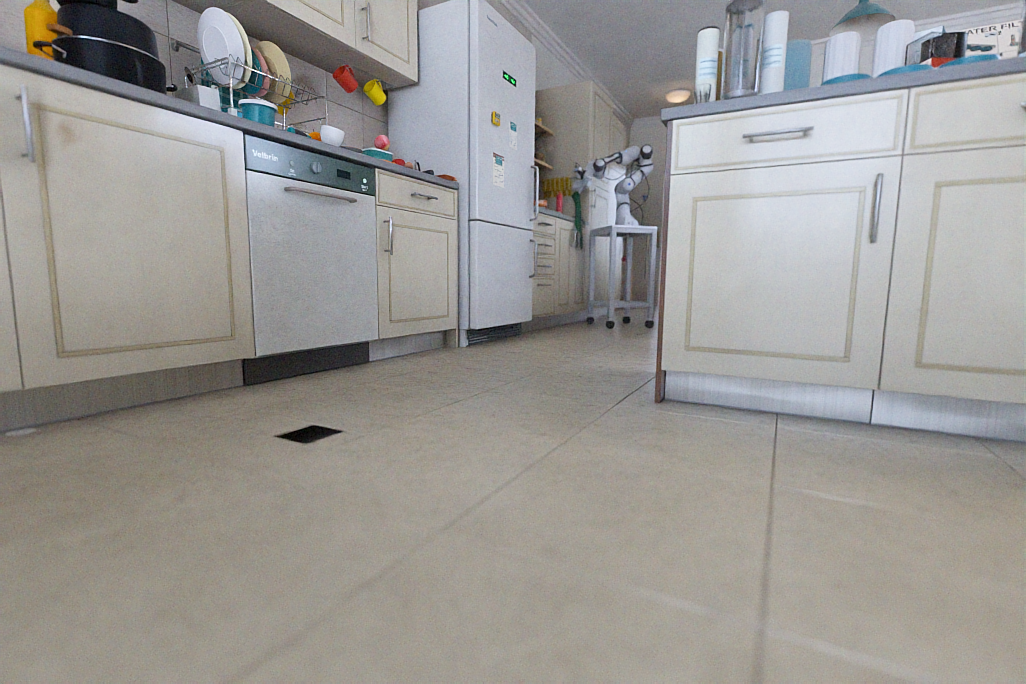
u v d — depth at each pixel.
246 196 1.663
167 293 1.464
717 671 0.503
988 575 0.673
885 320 1.292
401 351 2.495
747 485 0.960
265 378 1.829
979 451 1.171
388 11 2.496
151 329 1.434
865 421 1.384
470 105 2.659
